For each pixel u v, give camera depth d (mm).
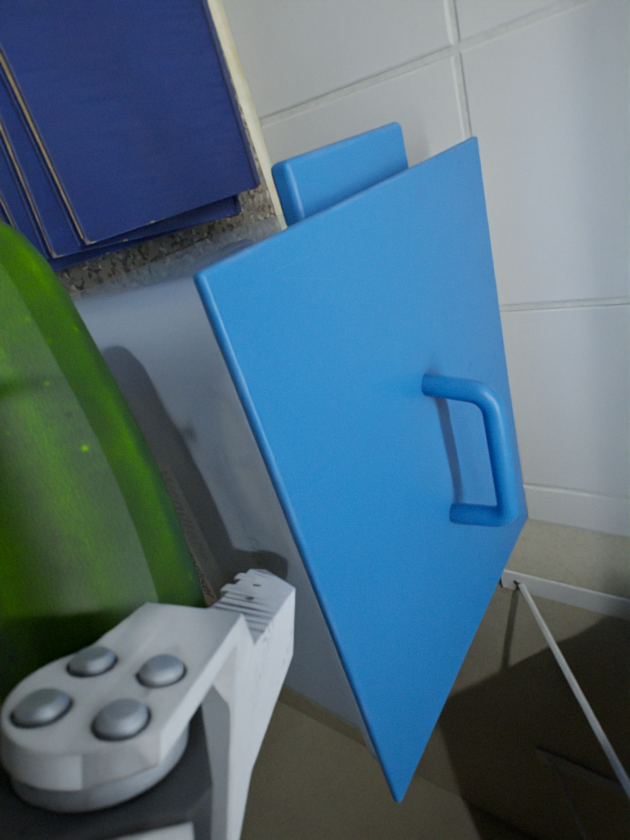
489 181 323
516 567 501
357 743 971
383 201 218
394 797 261
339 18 320
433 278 257
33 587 103
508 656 584
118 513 110
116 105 260
